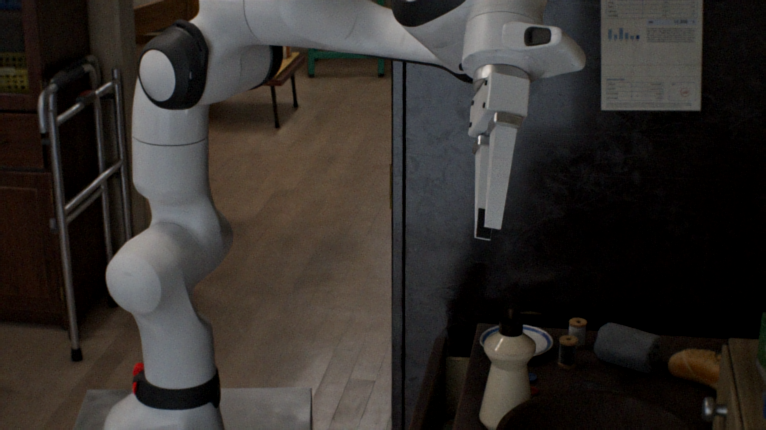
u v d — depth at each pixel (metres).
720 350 1.854
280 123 5.880
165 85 1.588
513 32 1.302
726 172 1.850
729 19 1.768
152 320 1.788
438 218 1.956
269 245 4.445
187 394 1.861
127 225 3.954
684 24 1.782
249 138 5.658
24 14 3.423
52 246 3.673
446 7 1.357
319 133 5.725
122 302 1.746
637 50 1.807
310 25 1.519
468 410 1.695
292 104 6.191
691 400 1.711
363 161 5.337
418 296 2.010
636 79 1.823
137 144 1.736
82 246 3.853
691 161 1.853
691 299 1.932
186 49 1.577
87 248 3.894
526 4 1.328
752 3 1.753
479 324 1.948
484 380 1.775
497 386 1.611
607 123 1.855
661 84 1.819
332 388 3.453
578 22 1.808
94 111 3.720
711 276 1.912
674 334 1.958
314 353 3.654
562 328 1.987
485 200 1.307
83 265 3.869
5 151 3.589
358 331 3.791
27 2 3.408
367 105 6.167
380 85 6.531
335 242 4.470
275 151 5.474
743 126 1.820
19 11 3.482
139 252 1.735
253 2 1.525
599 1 1.792
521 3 1.325
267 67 1.696
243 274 4.201
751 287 1.907
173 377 1.852
